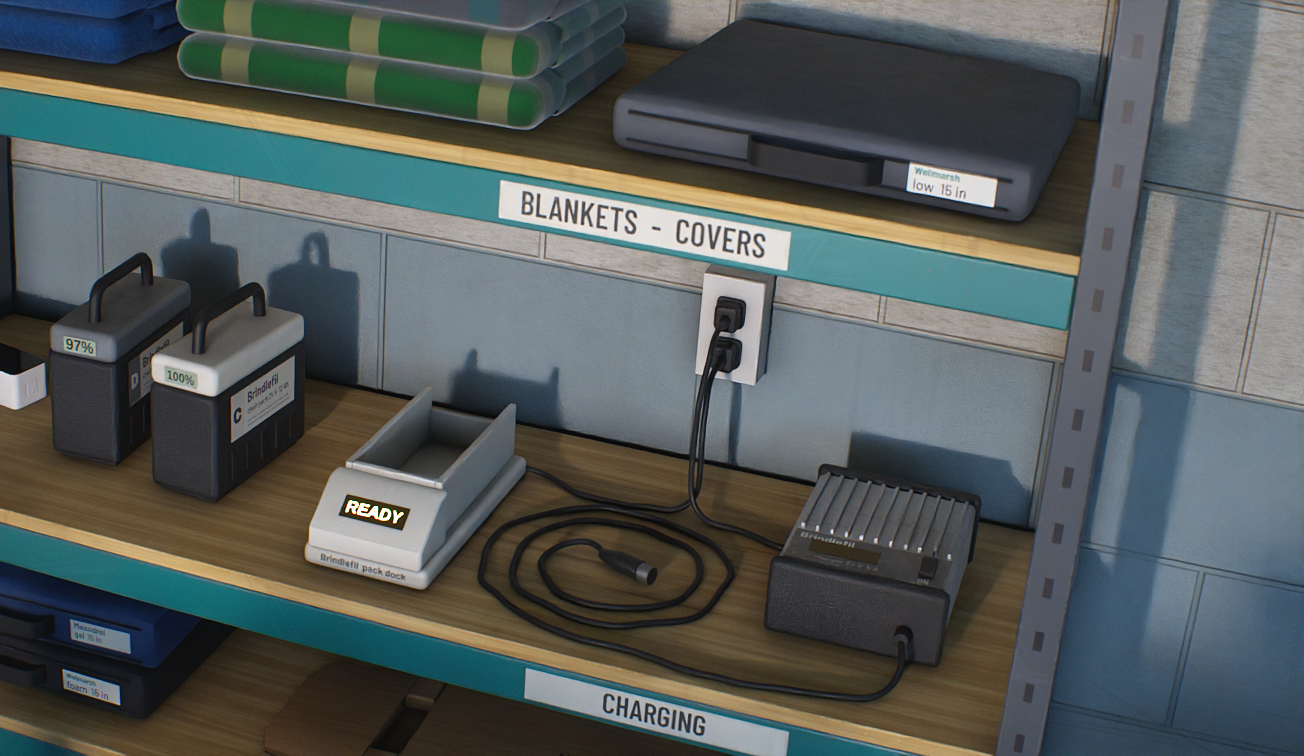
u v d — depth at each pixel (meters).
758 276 2.060
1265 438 1.973
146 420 2.065
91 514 1.926
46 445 2.060
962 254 1.521
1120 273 1.483
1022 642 1.614
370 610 1.813
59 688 2.046
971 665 1.801
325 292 2.264
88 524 1.906
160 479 1.978
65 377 1.994
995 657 1.818
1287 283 1.913
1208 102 1.878
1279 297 1.920
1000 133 1.623
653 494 2.082
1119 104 1.440
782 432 2.143
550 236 2.150
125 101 1.711
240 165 1.696
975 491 2.095
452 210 1.646
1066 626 2.115
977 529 2.068
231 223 2.273
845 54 1.841
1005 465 2.074
